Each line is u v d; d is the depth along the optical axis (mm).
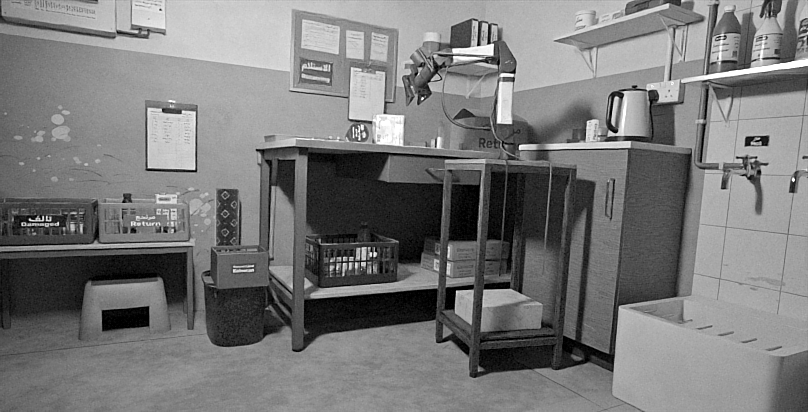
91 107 2121
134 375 1657
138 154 2230
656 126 2038
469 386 1704
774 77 1574
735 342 1322
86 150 2131
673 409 1472
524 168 1740
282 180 2566
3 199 1968
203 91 2332
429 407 1538
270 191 2542
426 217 3018
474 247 2498
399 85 2828
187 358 1826
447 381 1738
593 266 1878
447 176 2046
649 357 1541
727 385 1331
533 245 2170
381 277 2264
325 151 2307
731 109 1770
